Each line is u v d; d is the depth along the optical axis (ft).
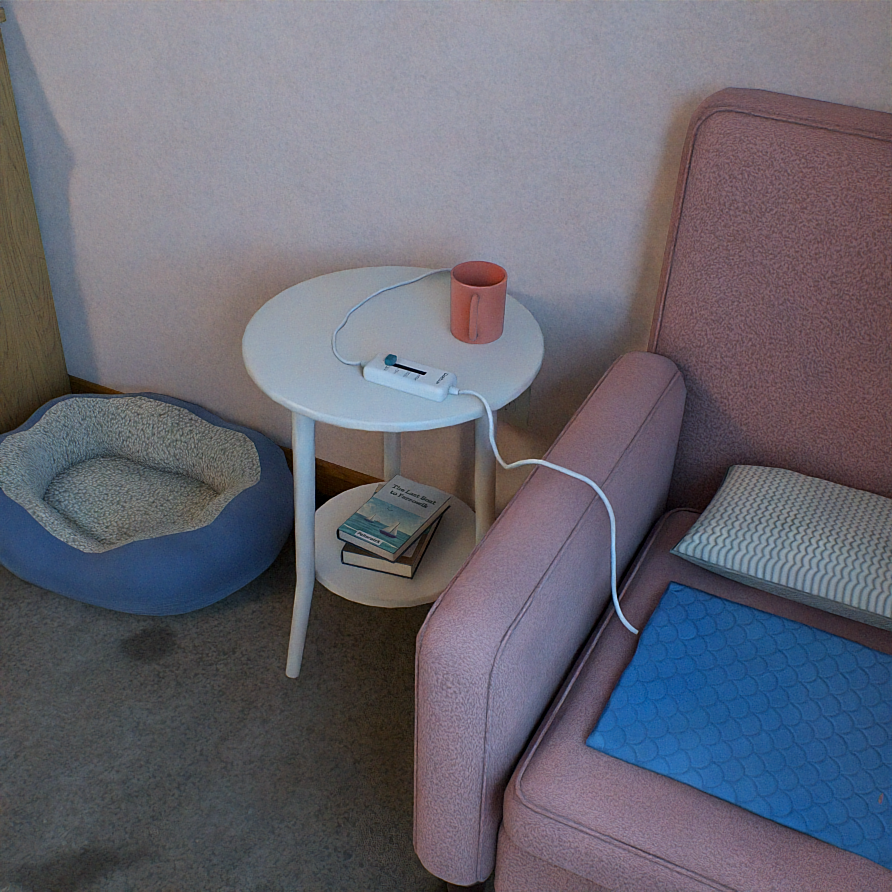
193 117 6.811
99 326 8.128
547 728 4.573
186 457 7.646
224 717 6.389
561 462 4.888
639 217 5.875
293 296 6.055
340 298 6.050
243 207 6.994
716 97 5.145
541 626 4.345
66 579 6.885
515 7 5.597
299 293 6.081
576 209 6.009
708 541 5.067
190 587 6.728
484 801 4.527
